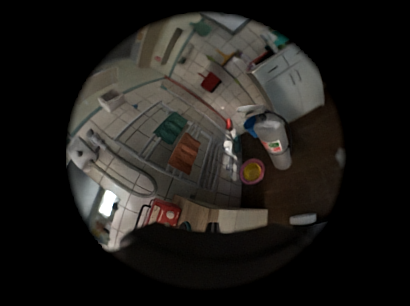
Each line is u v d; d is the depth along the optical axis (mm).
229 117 1272
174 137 477
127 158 340
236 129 1437
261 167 811
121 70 358
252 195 736
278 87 435
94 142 181
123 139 347
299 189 367
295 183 422
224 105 1117
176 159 438
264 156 859
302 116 520
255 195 707
